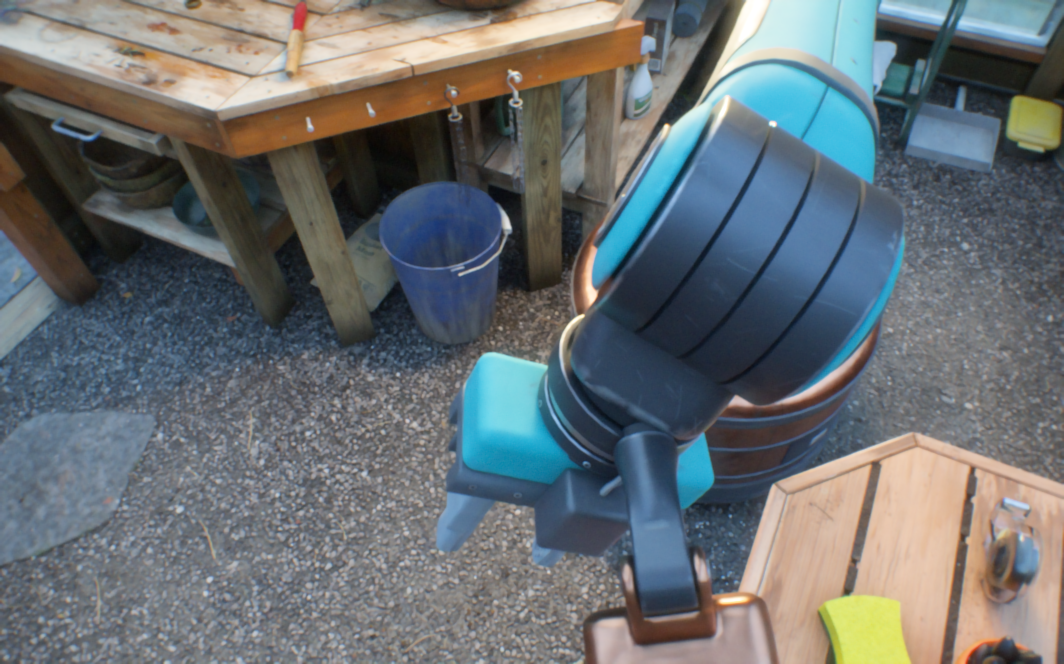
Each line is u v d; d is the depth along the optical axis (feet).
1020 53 7.636
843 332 0.720
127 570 5.169
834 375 4.282
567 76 4.785
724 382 0.833
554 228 6.048
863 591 2.374
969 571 2.401
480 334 6.288
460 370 6.114
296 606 5.001
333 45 4.464
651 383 0.908
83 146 5.867
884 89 7.389
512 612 4.940
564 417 0.980
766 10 1.148
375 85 4.369
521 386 1.046
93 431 5.842
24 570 5.203
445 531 1.276
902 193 7.212
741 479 4.869
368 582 5.103
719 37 8.742
